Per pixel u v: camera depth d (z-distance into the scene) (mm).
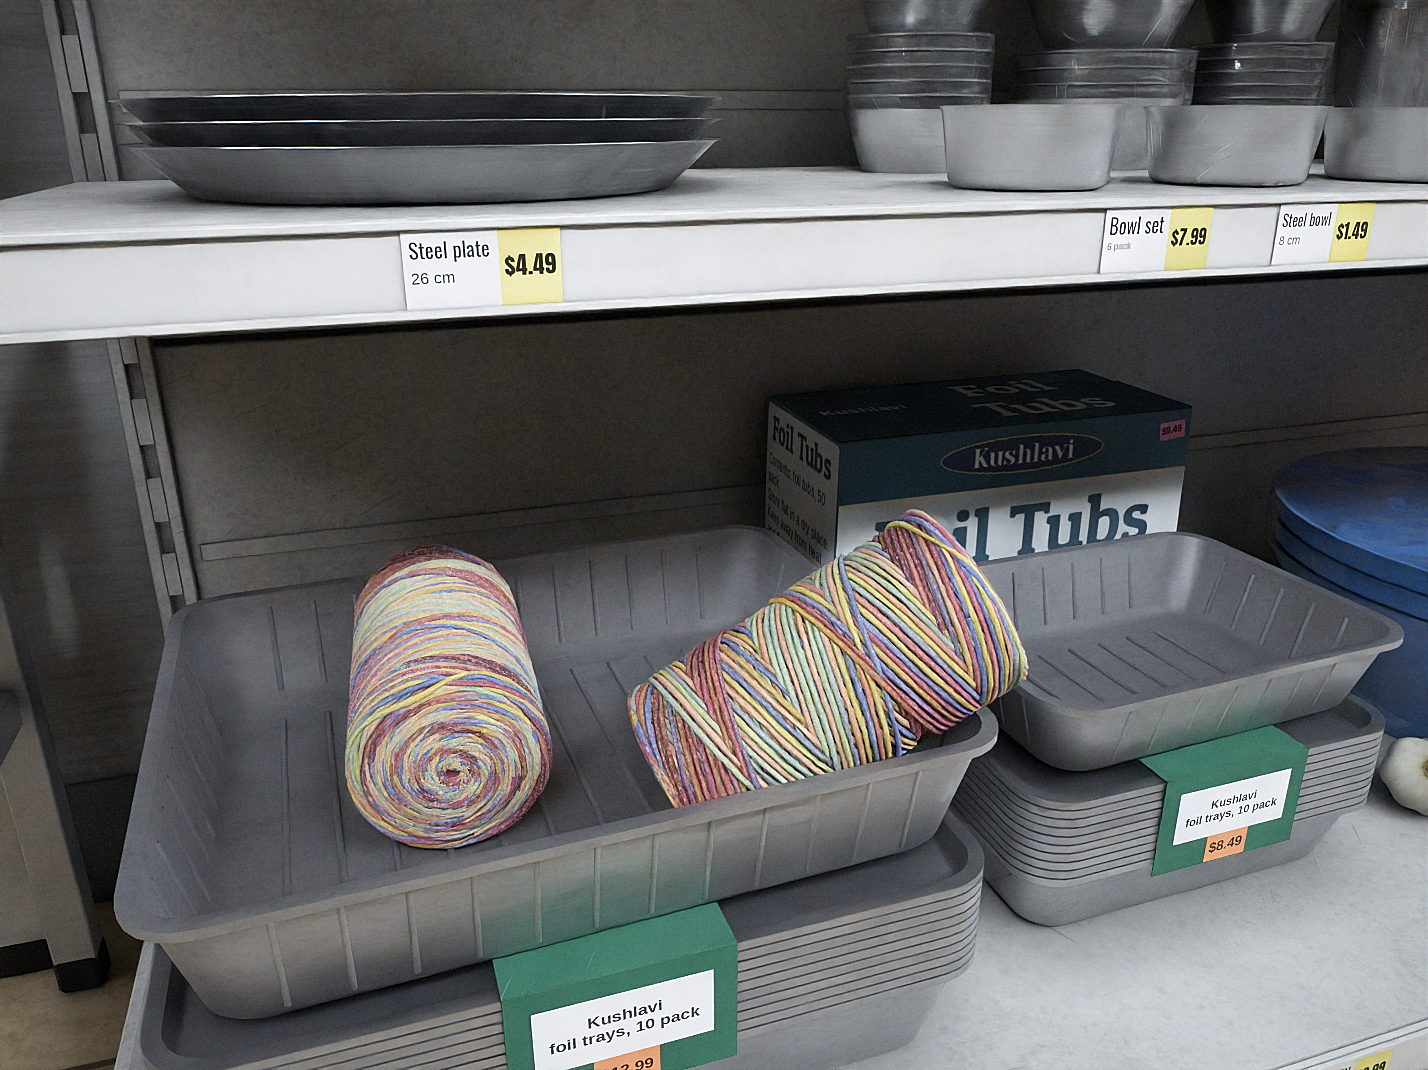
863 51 621
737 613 665
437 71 655
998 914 581
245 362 676
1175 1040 500
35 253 333
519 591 620
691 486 799
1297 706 569
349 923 363
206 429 682
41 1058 652
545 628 629
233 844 468
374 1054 378
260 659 576
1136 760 571
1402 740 669
